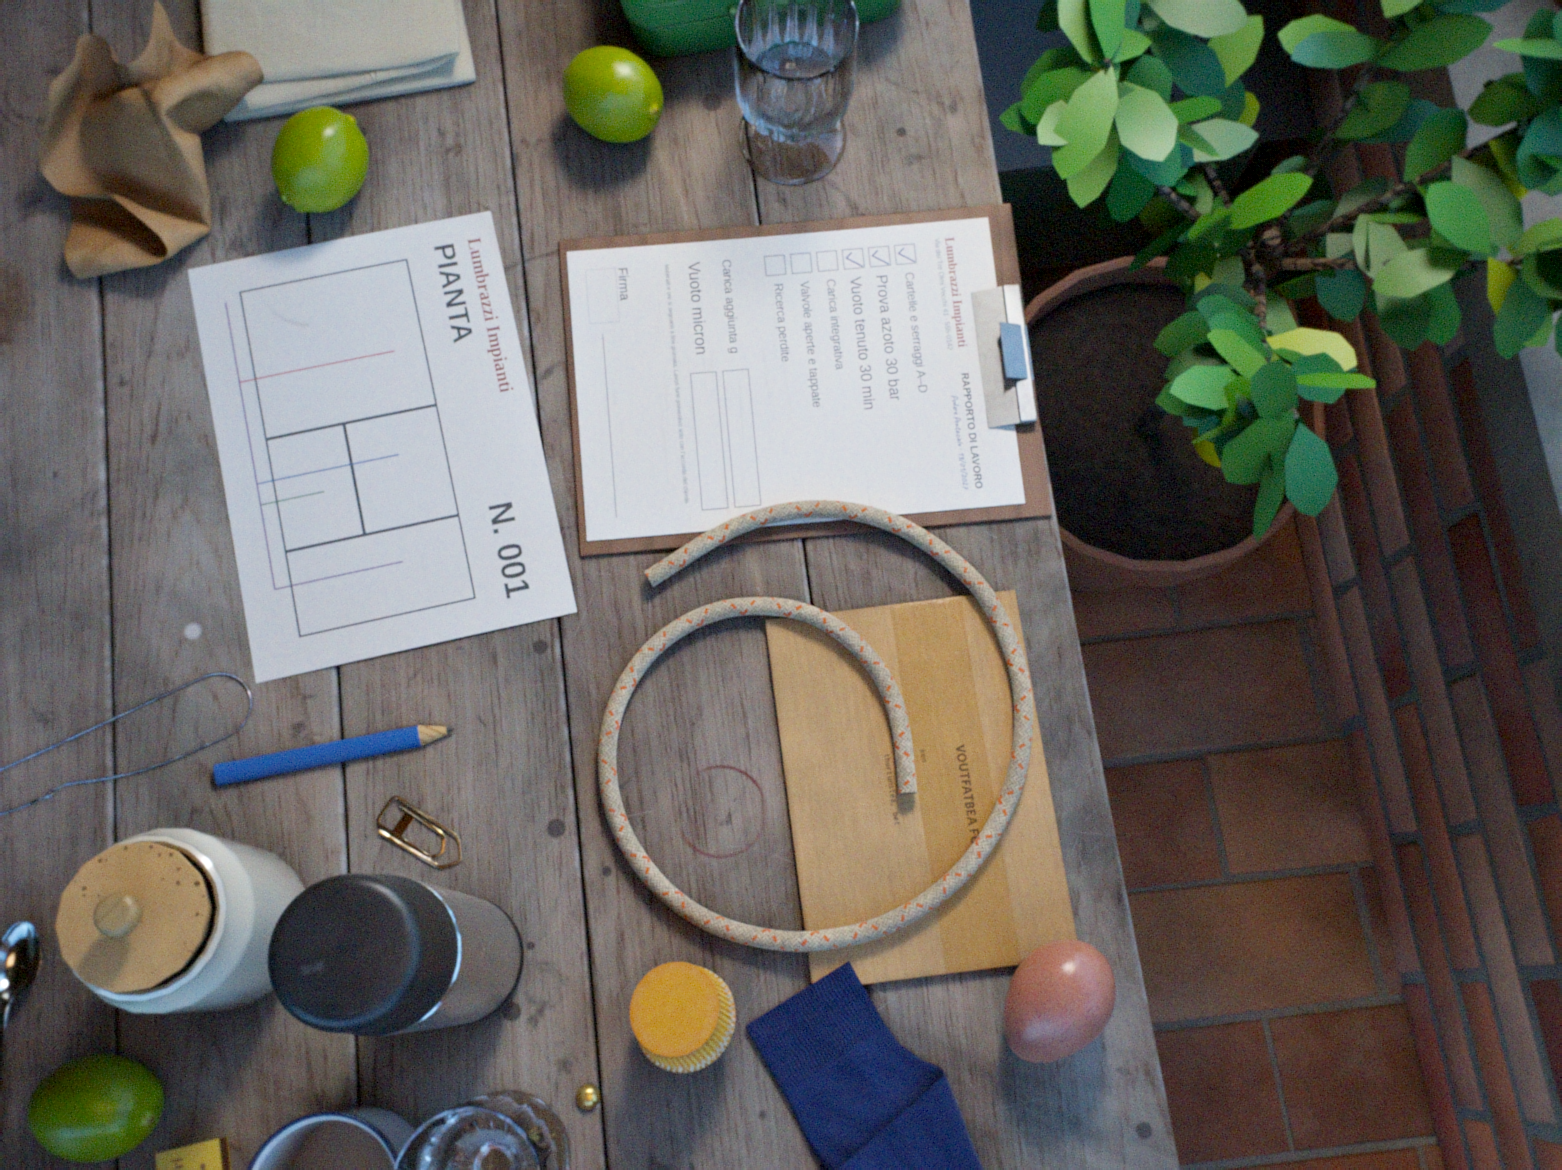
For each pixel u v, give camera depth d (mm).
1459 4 1044
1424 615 1470
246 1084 882
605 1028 890
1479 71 1276
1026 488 971
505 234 1016
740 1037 889
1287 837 1668
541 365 993
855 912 902
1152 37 1070
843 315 1000
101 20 1052
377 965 641
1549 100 999
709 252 1010
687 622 937
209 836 812
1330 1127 1595
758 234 1014
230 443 977
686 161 1030
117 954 760
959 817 917
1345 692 1670
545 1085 882
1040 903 904
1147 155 912
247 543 961
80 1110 819
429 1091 881
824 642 943
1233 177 1642
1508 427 1243
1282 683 1711
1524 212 1245
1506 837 1367
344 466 973
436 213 1019
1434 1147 1592
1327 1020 1621
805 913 902
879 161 1031
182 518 965
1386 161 1441
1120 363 1515
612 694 929
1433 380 1396
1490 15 1289
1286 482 915
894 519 953
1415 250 1051
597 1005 894
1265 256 1154
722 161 1031
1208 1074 1607
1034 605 955
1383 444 1511
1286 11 1545
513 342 997
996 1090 883
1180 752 1694
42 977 896
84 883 769
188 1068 884
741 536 962
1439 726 1466
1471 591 1371
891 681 926
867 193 1025
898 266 1008
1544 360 1214
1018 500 969
